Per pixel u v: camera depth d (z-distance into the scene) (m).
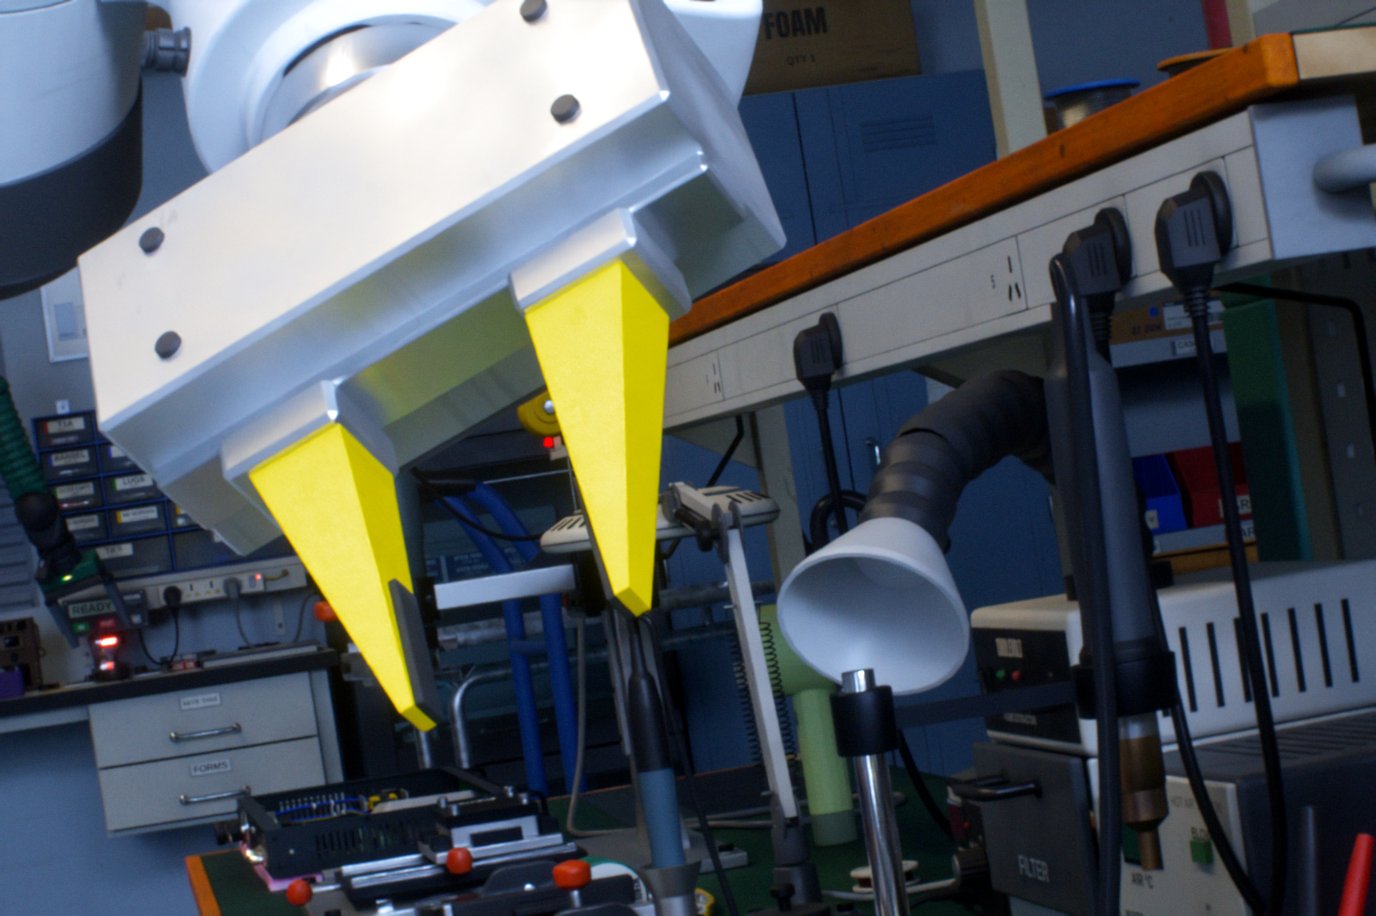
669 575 5.663
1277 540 2.245
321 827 2.720
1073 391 1.234
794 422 5.721
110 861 5.896
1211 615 1.607
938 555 1.471
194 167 5.987
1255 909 1.383
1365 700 1.623
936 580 1.438
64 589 5.273
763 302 2.147
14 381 5.901
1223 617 1.609
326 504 0.614
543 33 0.632
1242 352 2.260
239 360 0.628
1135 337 5.878
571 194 0.617
